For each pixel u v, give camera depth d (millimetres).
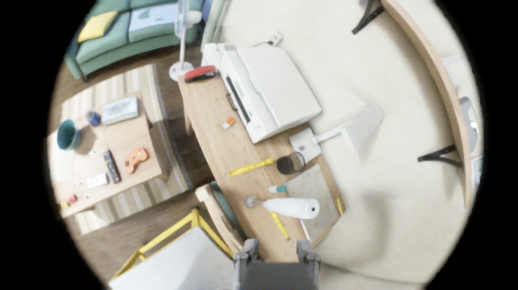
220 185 533
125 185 548
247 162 608
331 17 477
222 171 553
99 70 877
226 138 599
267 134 539
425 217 375
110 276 442
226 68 596
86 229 496
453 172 261
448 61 155
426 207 373
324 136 705
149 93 1129
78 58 480
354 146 288
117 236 660
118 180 521
